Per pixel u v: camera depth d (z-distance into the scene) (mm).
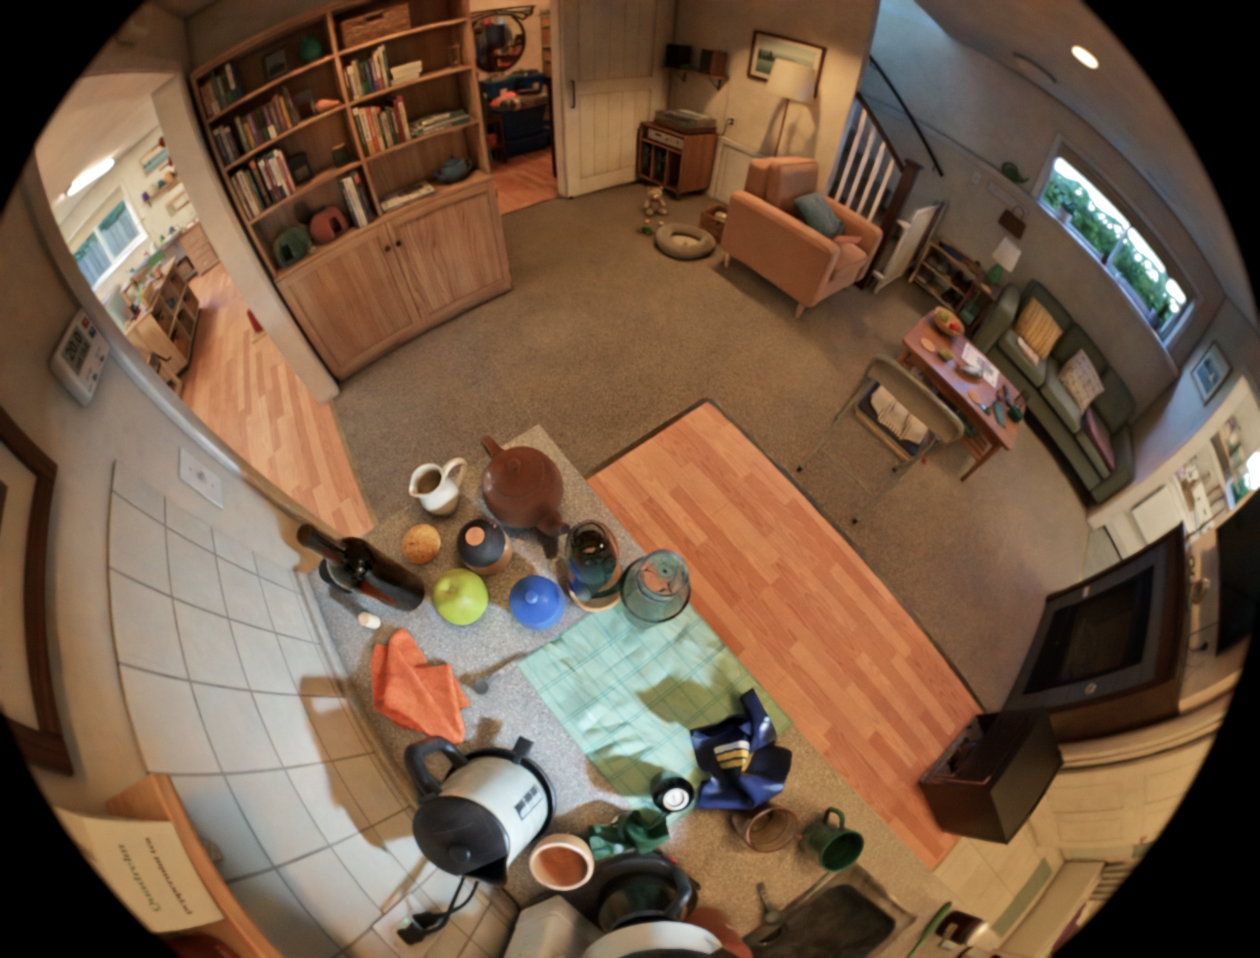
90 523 168
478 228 1944
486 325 2294
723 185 3075
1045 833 577
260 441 1878
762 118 2301
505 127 3446
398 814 407
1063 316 1691
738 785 465
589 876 376
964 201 2109
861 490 1808
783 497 1785
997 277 1945
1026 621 1403
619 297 2428
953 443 1972
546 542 719
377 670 573
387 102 1210
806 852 408
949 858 809
